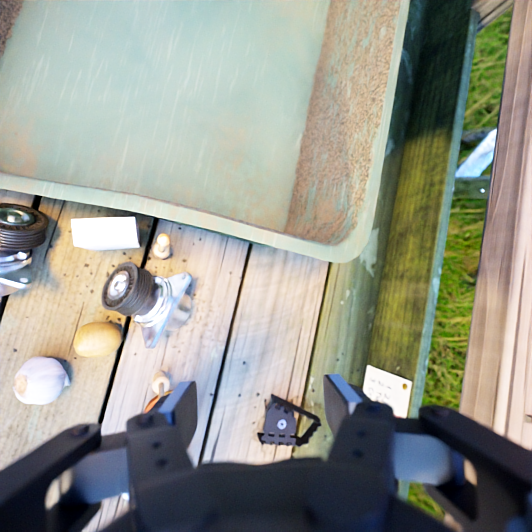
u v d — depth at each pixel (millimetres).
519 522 62
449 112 465
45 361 335
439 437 88
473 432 83
